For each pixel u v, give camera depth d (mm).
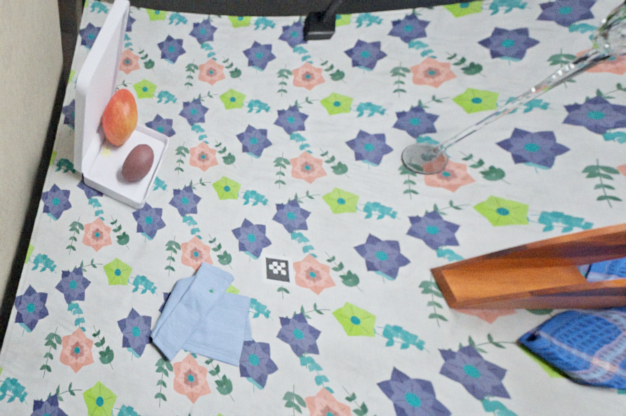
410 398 419
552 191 513
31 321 443
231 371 423
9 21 483
